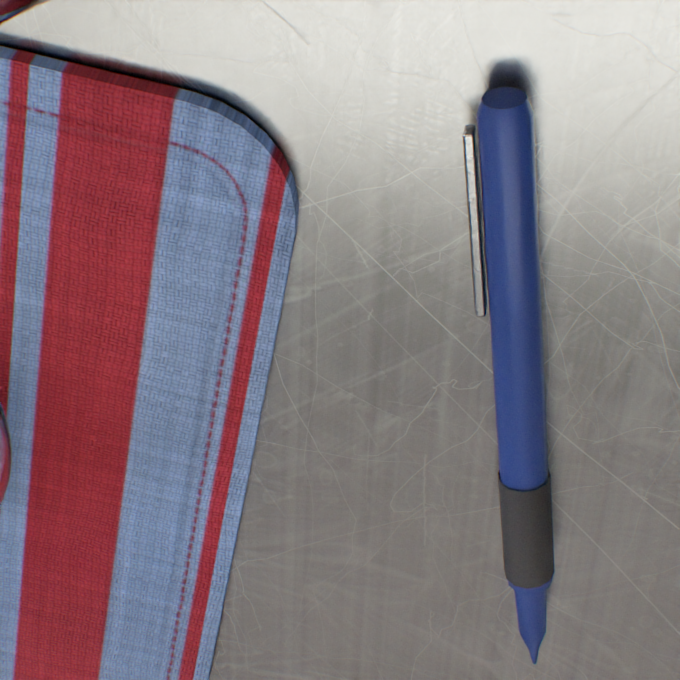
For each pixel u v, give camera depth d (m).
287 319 0.326
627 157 0.292
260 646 0.386
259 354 0.327
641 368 0.320
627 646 0.366
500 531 0.352
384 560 0.363
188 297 0.321
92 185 0.309
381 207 0.307
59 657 0.393
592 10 0.276
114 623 0.383
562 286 0.311
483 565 0.359
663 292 0.308
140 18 0.291
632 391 0.323
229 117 0.296
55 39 0.296
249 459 0.345
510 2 0.278
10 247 0.321
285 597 0.375
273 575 0.371
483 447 0.338
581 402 0.327
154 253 0.316
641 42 0.278
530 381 0.314
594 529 0.347
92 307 0.327
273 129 0.300
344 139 0.299
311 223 0.311
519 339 0.308
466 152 0.288
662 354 0.317
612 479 0.338
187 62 0.295
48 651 0.393
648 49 0.279
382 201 0.306
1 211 0.316
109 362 0.335
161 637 0.383
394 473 0.347
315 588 0.371
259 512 0.360
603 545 0.349
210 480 0.350
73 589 0.378
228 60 0.293
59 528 0.366
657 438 0.329
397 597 0.369
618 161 0.293
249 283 0.317
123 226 0.313
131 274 0.320
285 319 0.326
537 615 0.353
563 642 0.369
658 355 0.317
